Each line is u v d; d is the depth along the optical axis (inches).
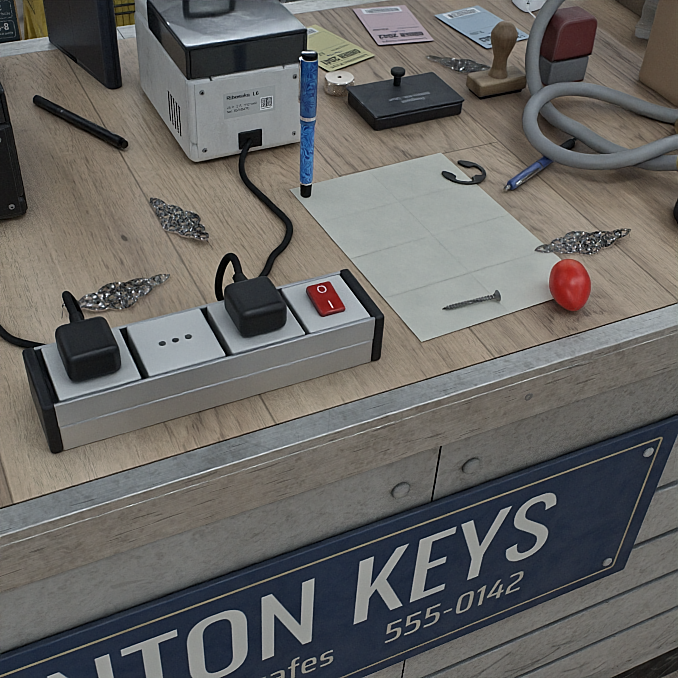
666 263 33.82
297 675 37.14
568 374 30.43
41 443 26.32
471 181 36.97
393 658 39.74
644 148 36.53
